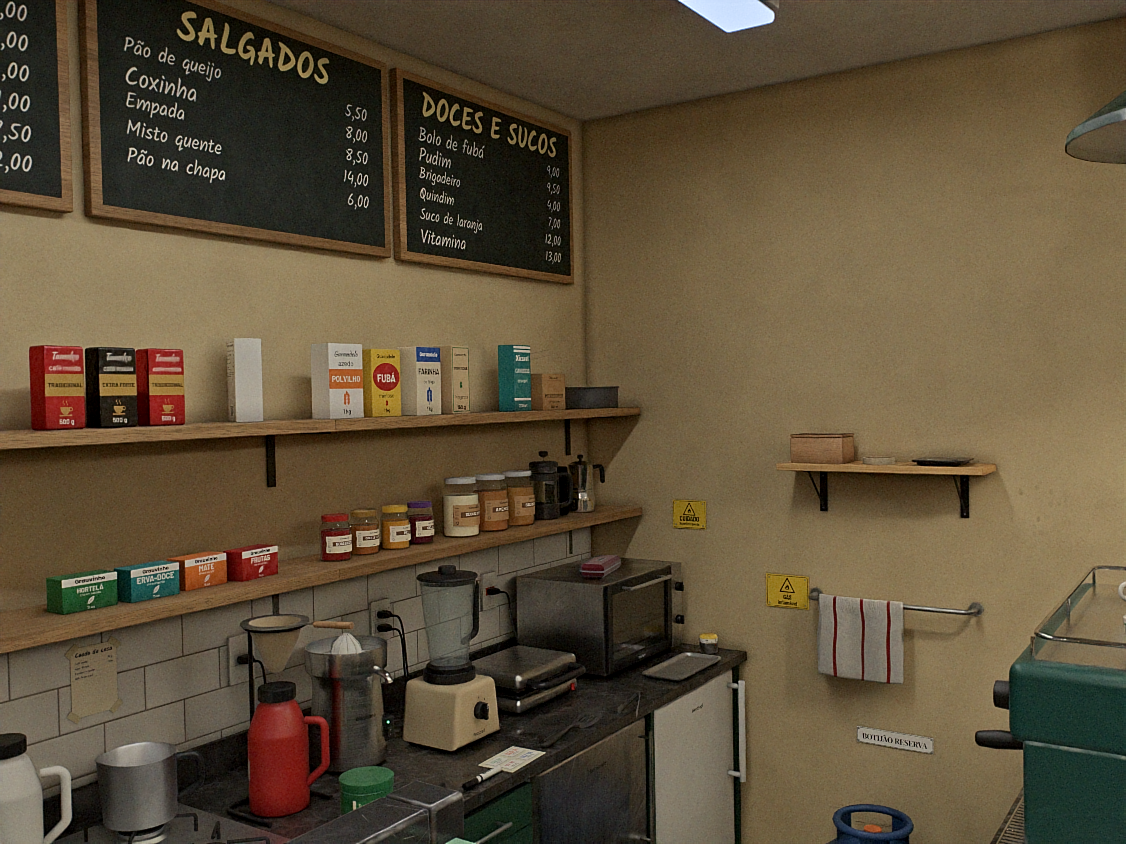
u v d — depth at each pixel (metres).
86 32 2.180
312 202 2.699
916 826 3.235
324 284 2.774
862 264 3.272
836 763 3.372
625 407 3.678
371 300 2.921
